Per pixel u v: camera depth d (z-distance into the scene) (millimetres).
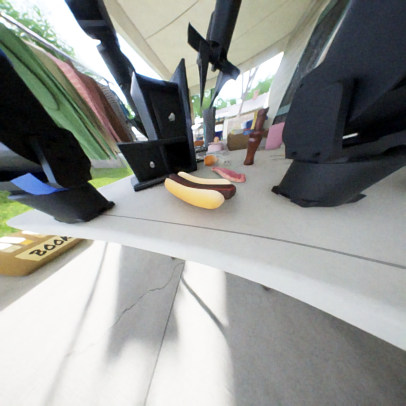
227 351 475
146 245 135
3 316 742
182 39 2411
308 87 120
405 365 485
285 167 263
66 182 146
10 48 892
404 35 87
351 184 116
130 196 241
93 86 1161
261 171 265
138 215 171
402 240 102
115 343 540
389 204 133
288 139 128
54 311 689
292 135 124
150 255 830
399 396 451
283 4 2504
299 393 433
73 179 153
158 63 2692
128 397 460
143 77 204
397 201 136
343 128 99
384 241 102
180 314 554
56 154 144
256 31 2755
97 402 472
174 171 313
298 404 425
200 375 453
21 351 615
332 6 2100
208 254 102
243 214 140
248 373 448
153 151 258
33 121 148
